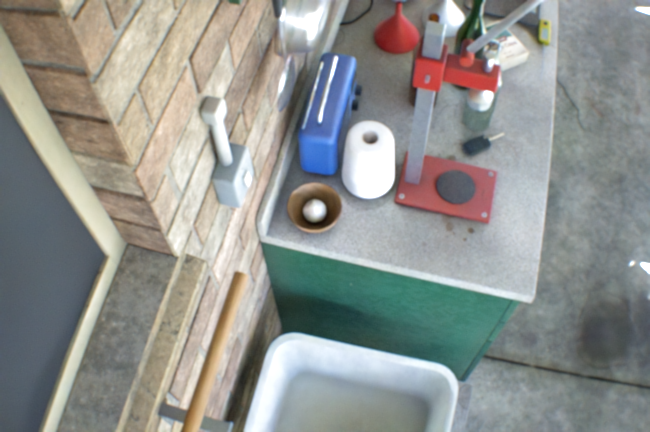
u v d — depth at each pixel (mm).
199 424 1006
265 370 1538
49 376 844
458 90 1637
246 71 1125
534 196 1484
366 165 1379
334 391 1684
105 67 647
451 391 1496
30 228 737
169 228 942
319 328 1920
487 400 2143
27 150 695
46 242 781
